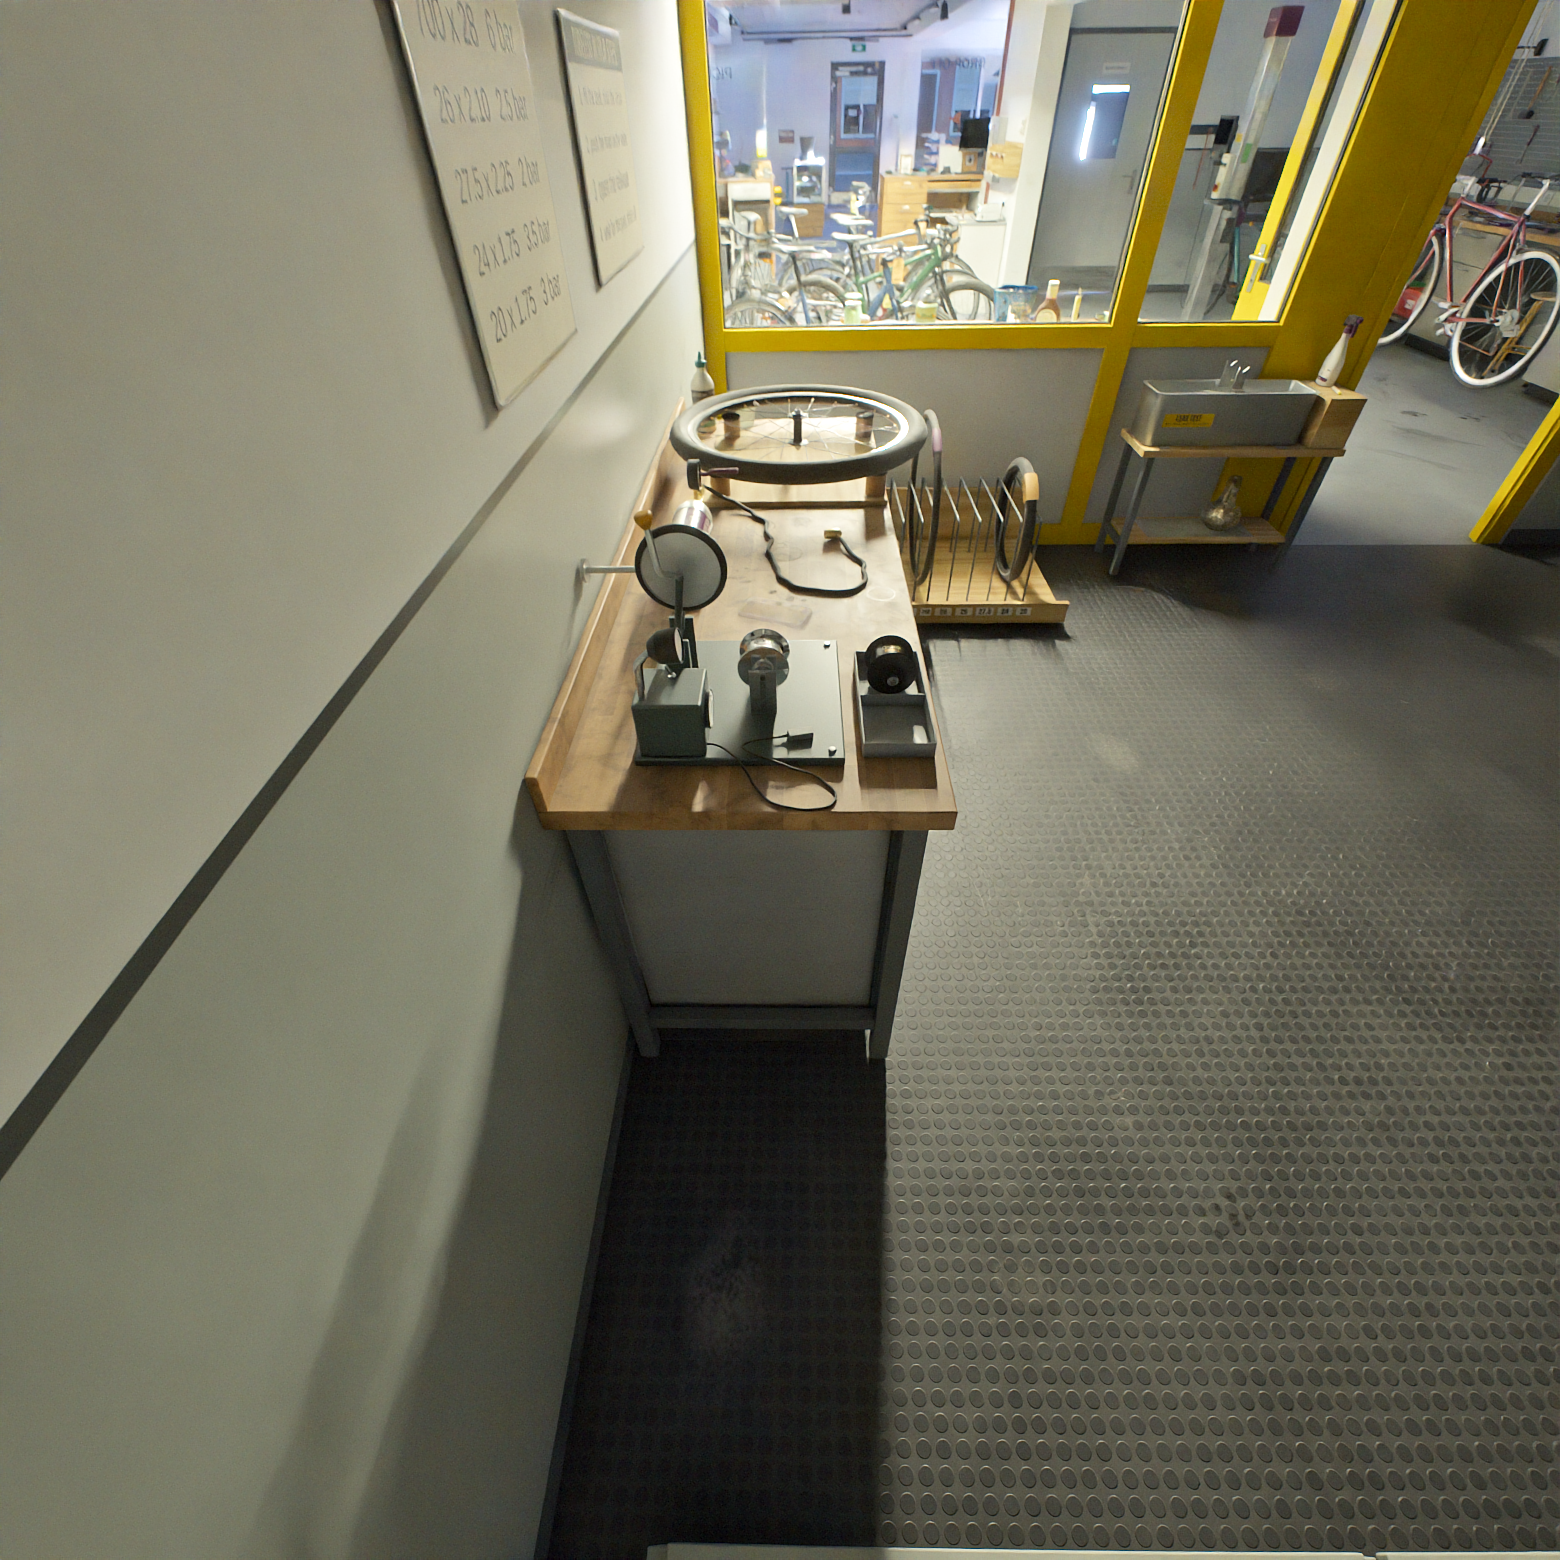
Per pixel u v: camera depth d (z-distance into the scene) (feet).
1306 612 9.995
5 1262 1.134
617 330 5.043
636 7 5.587
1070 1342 4.171
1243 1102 5.151
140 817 1.383
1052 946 6.135
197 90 1.498
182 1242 1.469
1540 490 10.810
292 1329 1.789
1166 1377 4.043
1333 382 9.401
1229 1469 3.759
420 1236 2.407
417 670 2.402
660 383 6.612
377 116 2.151
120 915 1.341
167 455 1.440
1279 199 11.056
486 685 2.935
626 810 3.455
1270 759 7.801
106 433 1.310
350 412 2.036
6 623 1.143
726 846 3.974
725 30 42.720
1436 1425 3.860
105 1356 1.298
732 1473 3.791
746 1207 4.723
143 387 1.384
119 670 1.339
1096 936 6.199
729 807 3.458
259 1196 1.685
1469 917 6.262
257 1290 1.674
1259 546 11.474
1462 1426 3.853
